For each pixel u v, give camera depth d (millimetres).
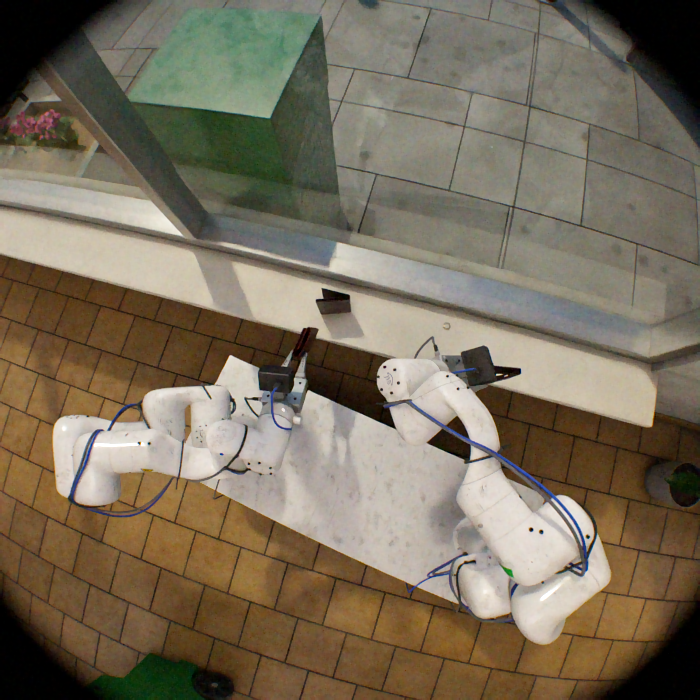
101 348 1666
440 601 1408
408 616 1401
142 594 1445
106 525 1507
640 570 1391
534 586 530
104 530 1503
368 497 1112
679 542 1402
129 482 1541
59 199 1155
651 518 1432
